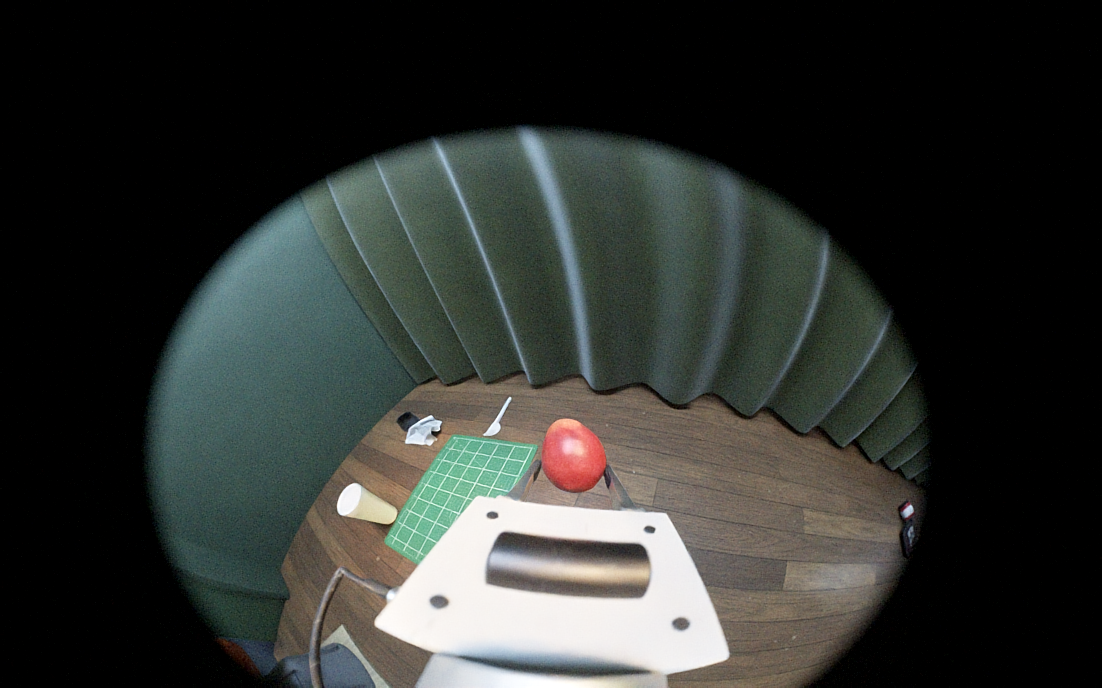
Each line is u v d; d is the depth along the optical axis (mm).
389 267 366
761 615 167
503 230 251
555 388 723
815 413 288
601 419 586
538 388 742
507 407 703
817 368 225
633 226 194
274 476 445
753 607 189
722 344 373
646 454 484
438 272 386
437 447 647
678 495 400
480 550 72
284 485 487
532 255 333
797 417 354
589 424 582
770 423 442
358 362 674
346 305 491
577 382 724
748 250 127
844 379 158
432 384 972
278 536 436
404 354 809
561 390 709
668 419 538
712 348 368
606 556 58
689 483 410
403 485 572
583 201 141
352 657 187
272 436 423
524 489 143
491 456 572
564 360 661
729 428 472
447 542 75
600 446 178
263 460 397
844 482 231
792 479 322
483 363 716
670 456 465
